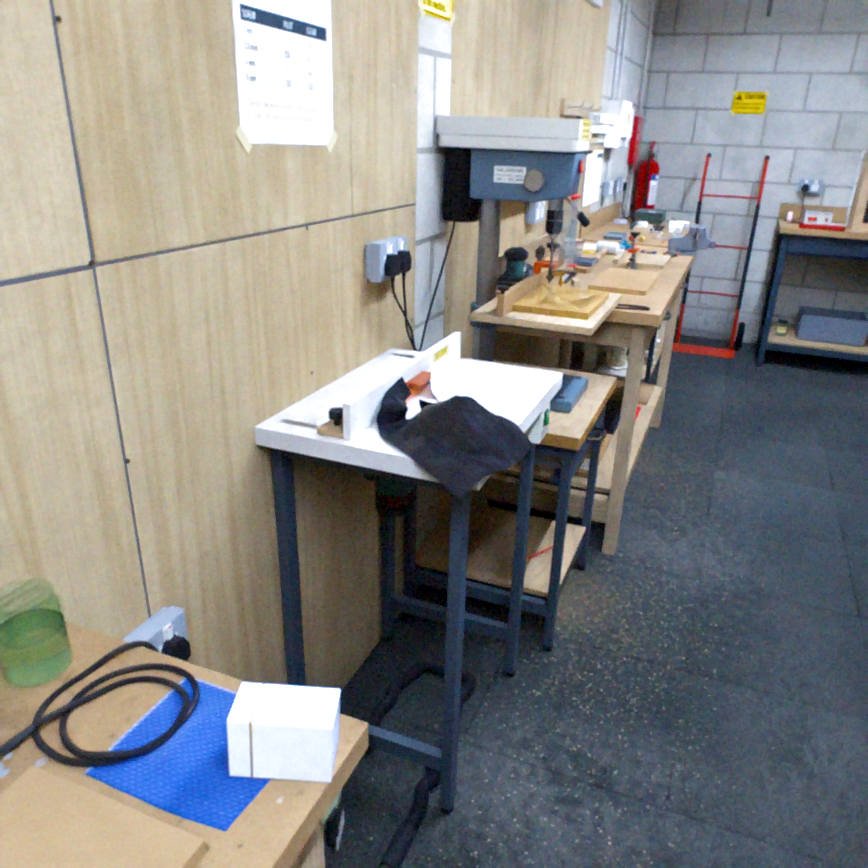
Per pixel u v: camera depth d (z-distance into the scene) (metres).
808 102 4.751
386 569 2.054
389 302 1.817
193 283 1.145
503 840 1.569
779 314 5.274
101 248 0.968
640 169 5.112
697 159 5.109
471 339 2.462
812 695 2.010
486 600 2.158
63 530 0.993
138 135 0.992
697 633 2.244
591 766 1.761
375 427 1.382
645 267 3.002
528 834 1.585
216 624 1.365
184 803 0.703
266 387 1.382
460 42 1.944
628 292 2.498
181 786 0.719
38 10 0.829
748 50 4.770
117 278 1.002
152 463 1.130
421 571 2.223
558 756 1.786
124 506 1.092
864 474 3.354
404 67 1.673
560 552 1.997
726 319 5.423
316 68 1.350
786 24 4.645
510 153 1.856
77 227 0.928
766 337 4.812
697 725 1.894
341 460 1.318
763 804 1.676
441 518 2.496
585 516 2.456
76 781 0.723
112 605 1.104
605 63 3.662
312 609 1.719
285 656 1.636
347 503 1.795
